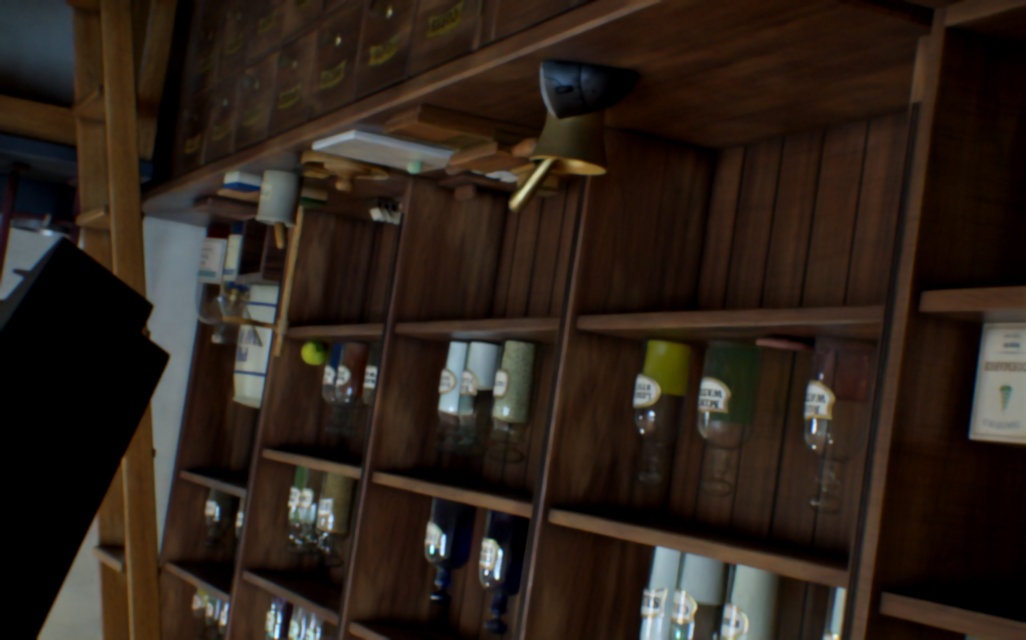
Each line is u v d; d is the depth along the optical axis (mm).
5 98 4023
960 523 1646
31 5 4506
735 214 2450
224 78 3795
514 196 2294
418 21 2587
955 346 1647
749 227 2411
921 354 1632
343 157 3023
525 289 3109
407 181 3199
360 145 2853
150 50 4148
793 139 2341
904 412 1624
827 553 2109
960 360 1649
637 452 2482
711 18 1813
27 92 4500
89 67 4025
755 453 2299
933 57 1652
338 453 3936
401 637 2982
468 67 2260
